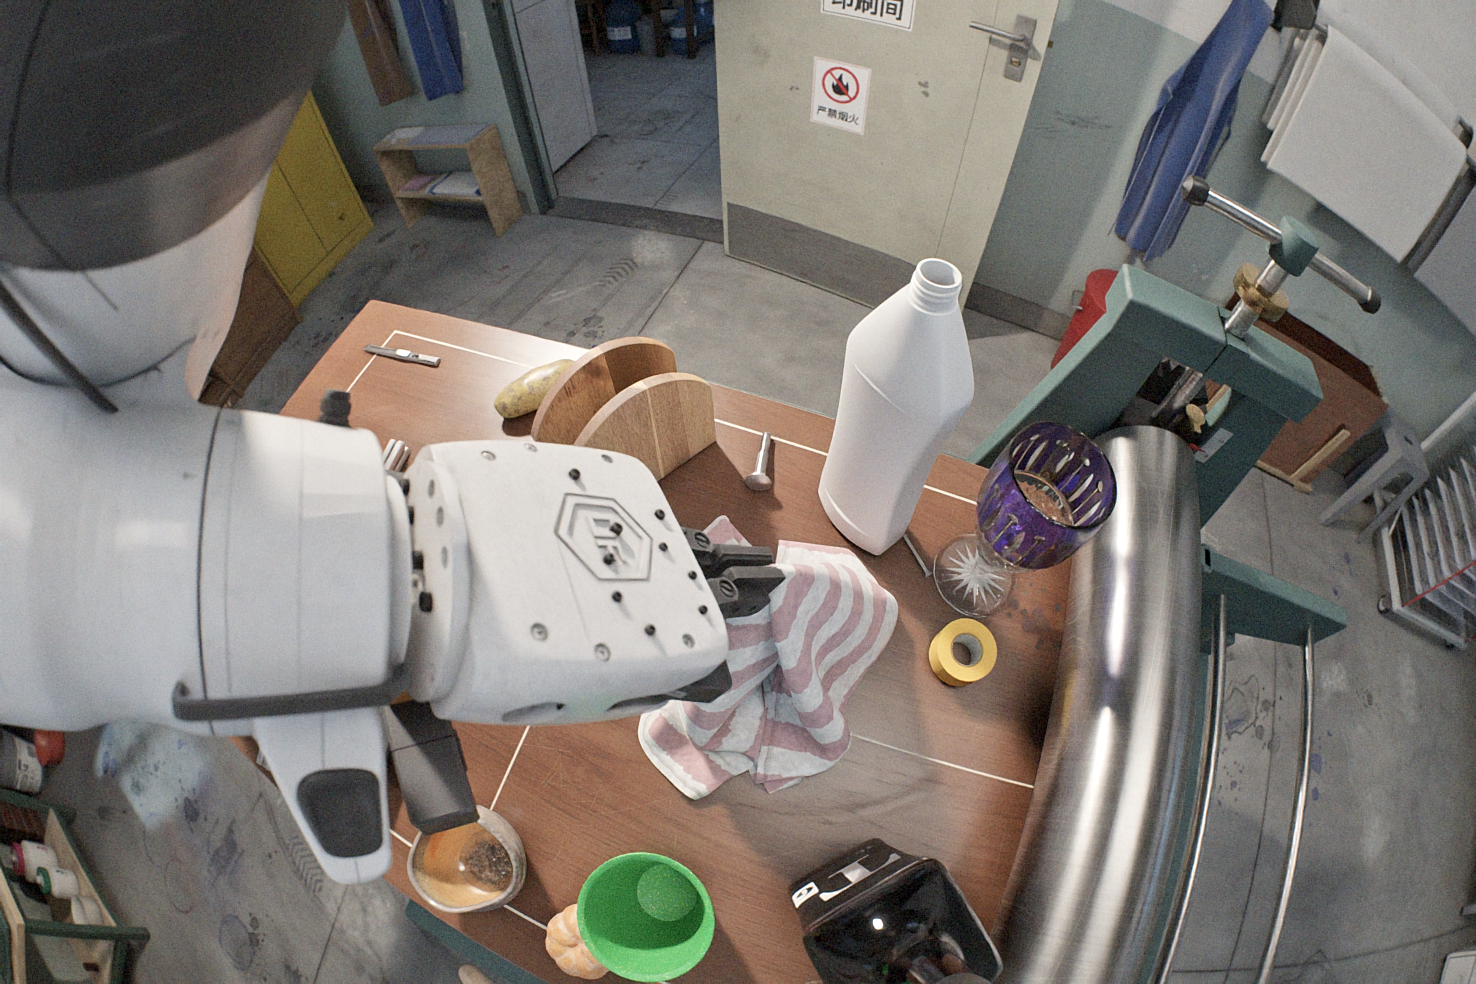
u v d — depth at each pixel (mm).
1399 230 678
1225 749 1119
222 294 102
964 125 1175
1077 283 1592
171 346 92
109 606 65
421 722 186
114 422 76
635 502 216
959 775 410
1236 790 1059
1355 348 1147
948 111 1166
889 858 301
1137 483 400
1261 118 851
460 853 365
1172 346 350
